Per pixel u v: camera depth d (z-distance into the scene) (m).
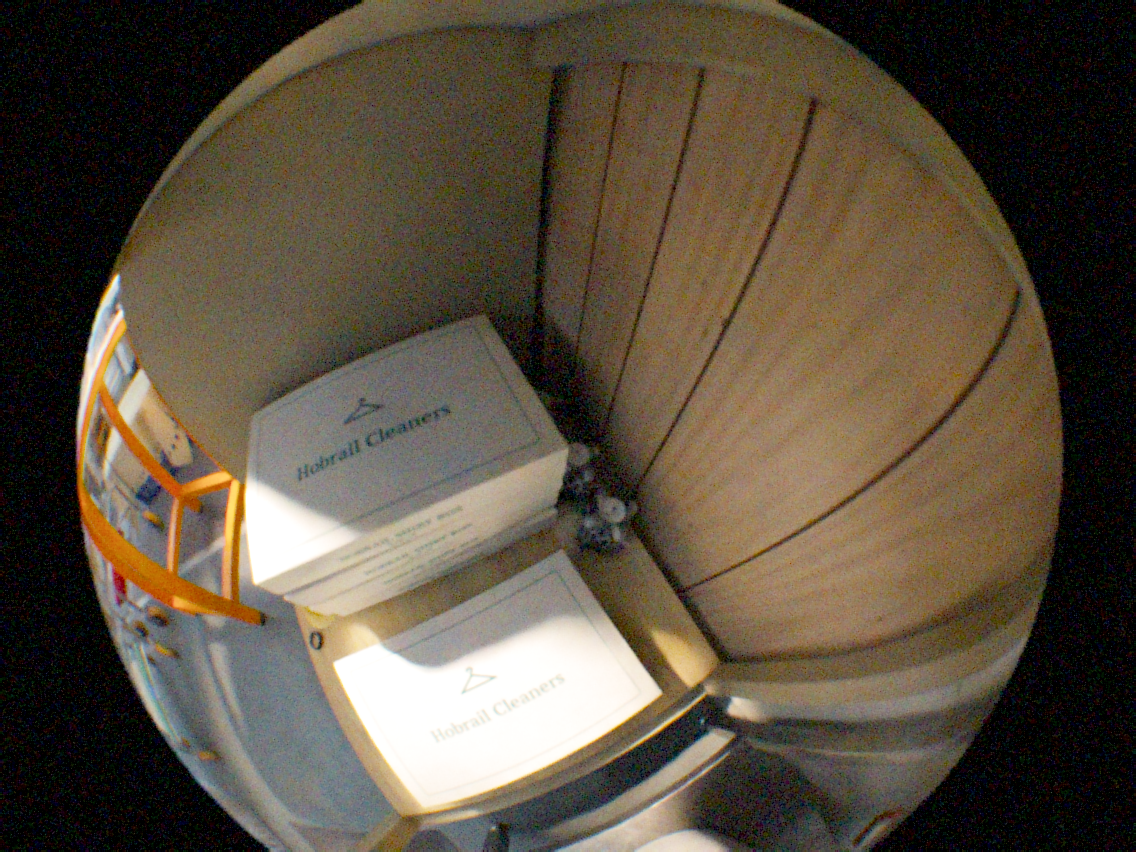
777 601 0.310
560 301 0.487
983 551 0.070
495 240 0.380
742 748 0.331
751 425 0.275
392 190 0.247
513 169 0.301
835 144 0.081
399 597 0.427
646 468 0.471
